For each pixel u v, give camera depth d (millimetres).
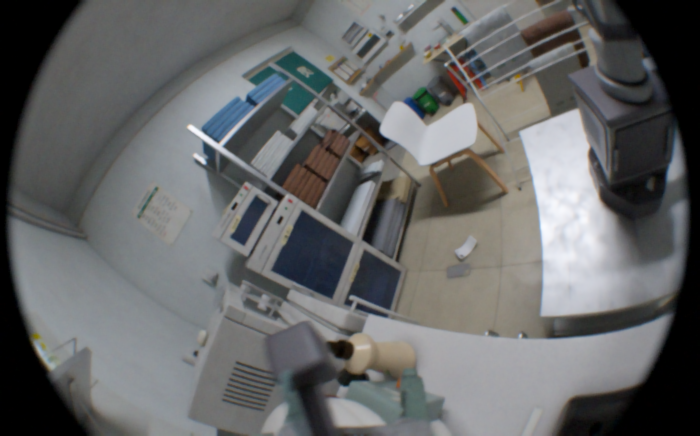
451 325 946
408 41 1978
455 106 2150
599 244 169
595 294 143
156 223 973
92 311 274
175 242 1038
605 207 172
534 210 853
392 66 2390
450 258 1224
